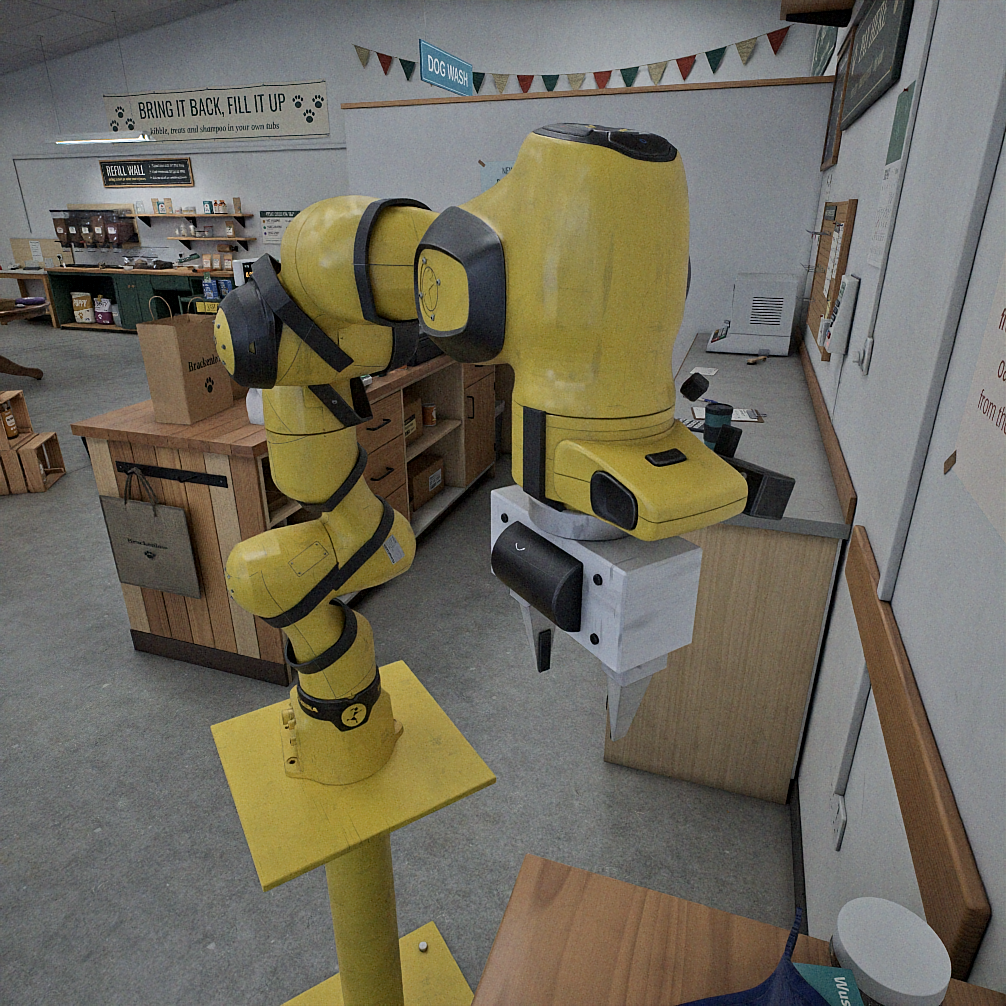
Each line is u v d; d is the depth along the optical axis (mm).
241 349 680
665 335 333
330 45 7932
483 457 4184
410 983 1520
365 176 4531
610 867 1802
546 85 7297
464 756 1055
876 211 1859
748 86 3660
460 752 1063
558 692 2457
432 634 2795
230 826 1925
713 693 1935
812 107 3609
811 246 3836
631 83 7042
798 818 1824
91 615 2933
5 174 10121
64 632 2815
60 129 9533
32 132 9703
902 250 1469
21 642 2750
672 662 1943
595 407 333
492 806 1987
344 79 8017
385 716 1049
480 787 1005
